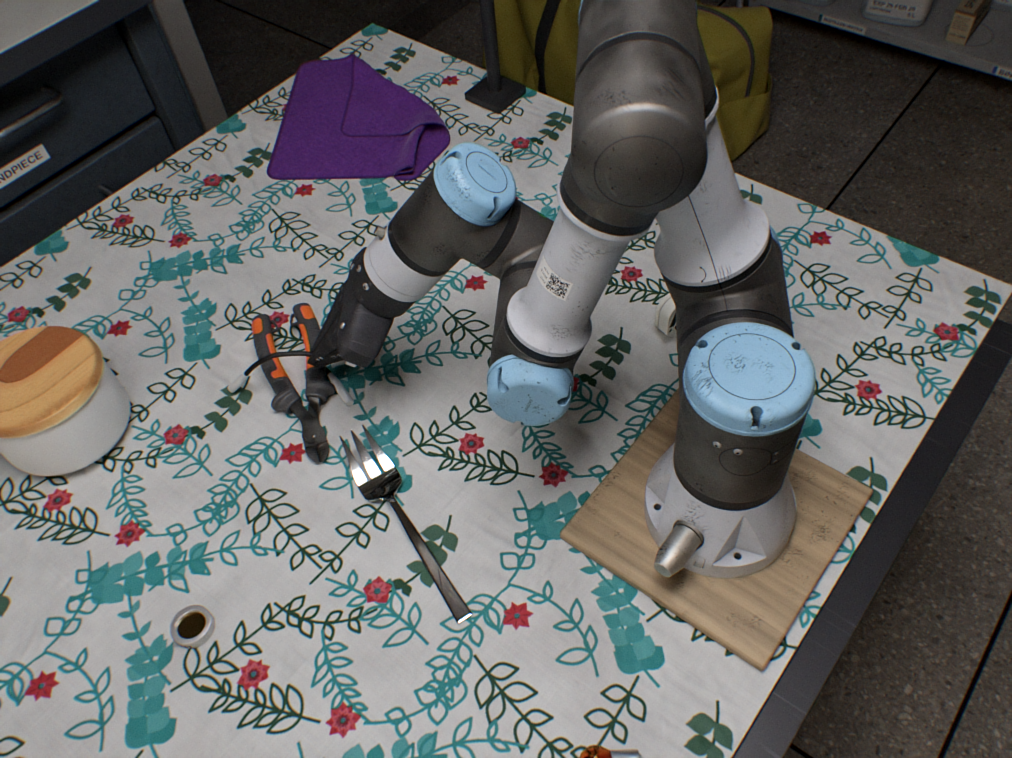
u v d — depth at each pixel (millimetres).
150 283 1000
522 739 675
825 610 729
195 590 766
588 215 512
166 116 1260
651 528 755
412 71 1231
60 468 821
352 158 1118
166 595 764
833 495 778
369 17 2702
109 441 838
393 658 719
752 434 598
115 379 850
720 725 674
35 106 1119
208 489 828
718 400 596
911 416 838
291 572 771
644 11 506
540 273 577
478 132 1140
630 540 761
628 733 674
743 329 632
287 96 1210
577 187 506
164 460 851
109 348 943
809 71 2415
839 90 2356
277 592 760
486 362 905
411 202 679
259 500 818
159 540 797
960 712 1372
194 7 2788
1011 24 2272
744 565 719
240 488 827
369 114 1171
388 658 720
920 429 828
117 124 1221
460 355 912
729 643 702
